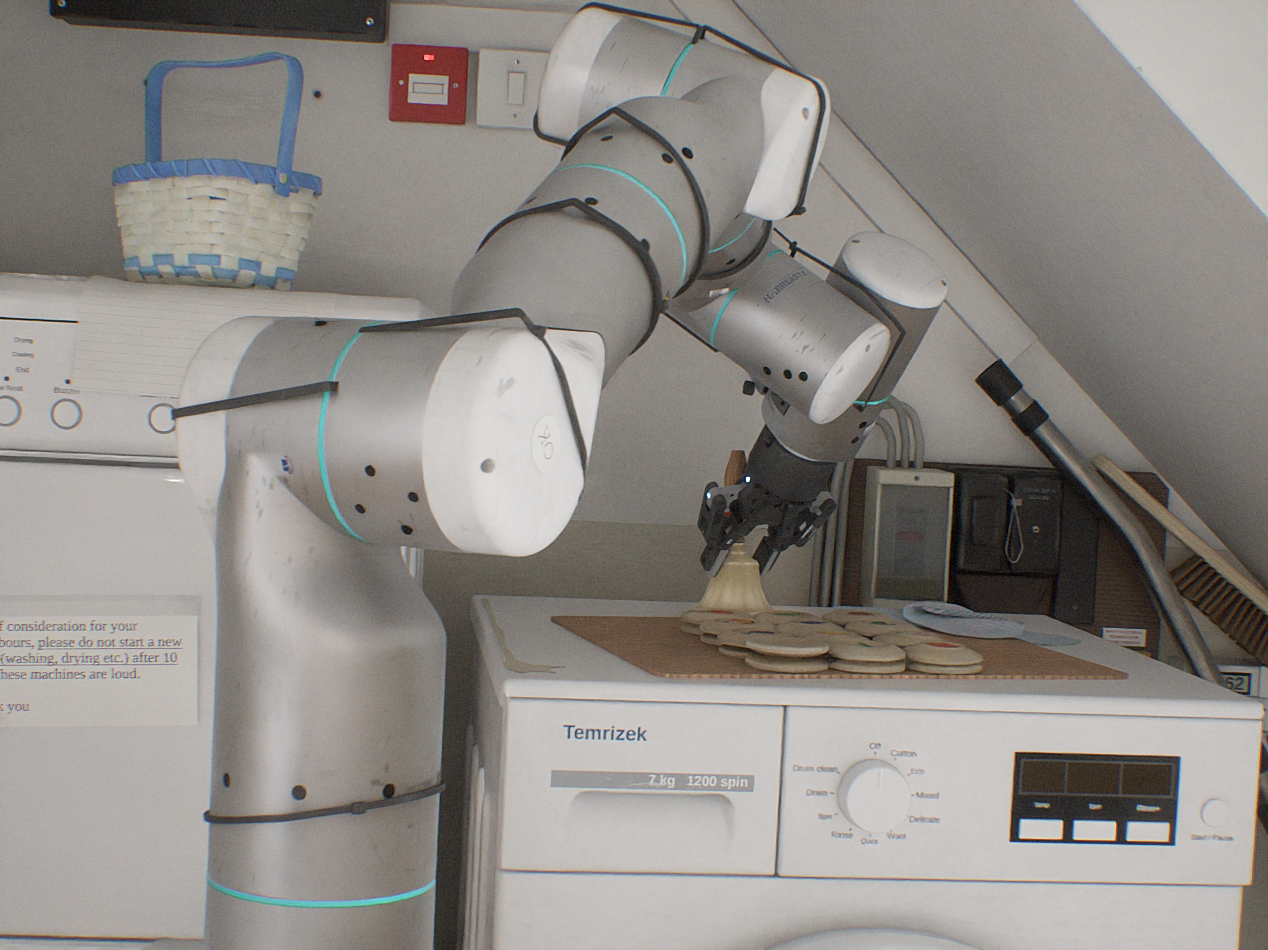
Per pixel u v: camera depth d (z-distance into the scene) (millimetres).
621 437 2402
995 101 1804
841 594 2397
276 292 1766
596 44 1370
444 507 1043
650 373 2400
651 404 2402
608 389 2398
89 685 1742
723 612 1851
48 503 1738
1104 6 1453
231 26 2269
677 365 2401
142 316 1736
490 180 2377
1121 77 1494
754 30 2358
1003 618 2110
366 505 1066
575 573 2404
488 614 1928
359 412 1054
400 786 1098
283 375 1082
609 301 1152
